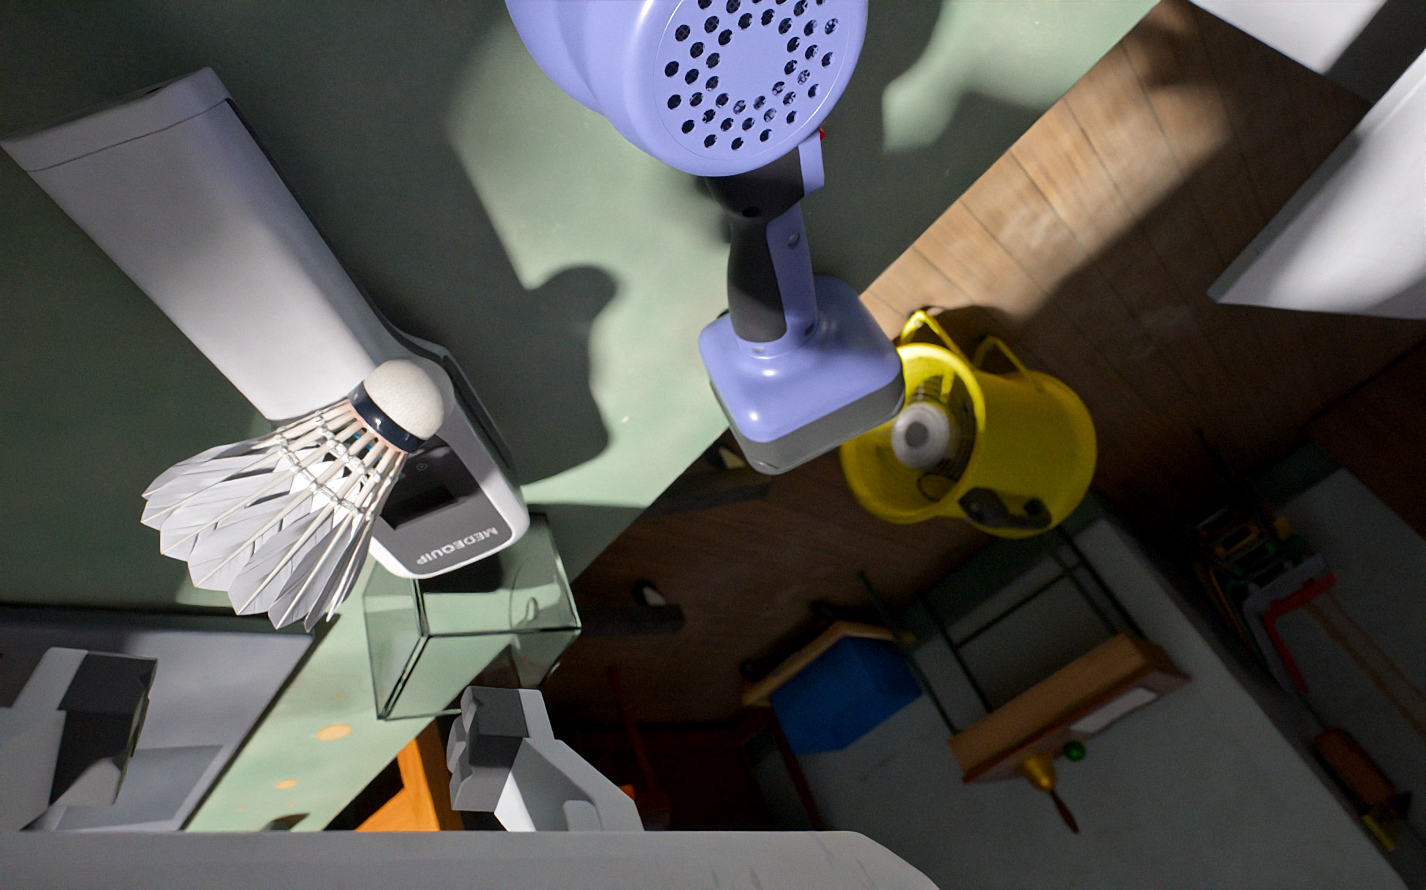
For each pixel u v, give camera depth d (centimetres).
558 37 19.5
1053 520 169.4
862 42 18.9
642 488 45.0
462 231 28.7
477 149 26.7
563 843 11.4
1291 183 179.1
